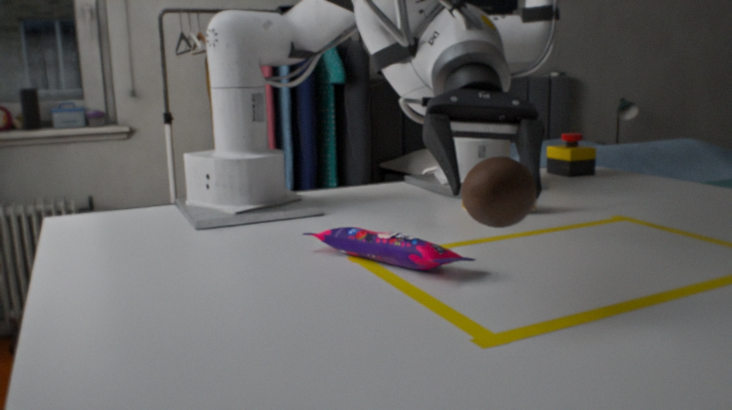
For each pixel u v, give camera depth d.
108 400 0.396
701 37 4.140
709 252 0.690
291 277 0.637
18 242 2.500
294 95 2.547
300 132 2.541
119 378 0.425
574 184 1.128
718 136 4.381
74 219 0.926
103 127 2.711
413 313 0.534
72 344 0.482
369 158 2.654
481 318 0.519
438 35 0.630
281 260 0.697
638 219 0.852
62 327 0.516
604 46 3.806
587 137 3.876
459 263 0.672
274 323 0.518
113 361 0.452
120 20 2.682
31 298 0.587
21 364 0.448
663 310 0.526
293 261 0.692
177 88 2.831
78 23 2.779
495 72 0.599
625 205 0.943
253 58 0.891
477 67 0.591
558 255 0.693
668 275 0.616
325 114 2.611
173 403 0.391
